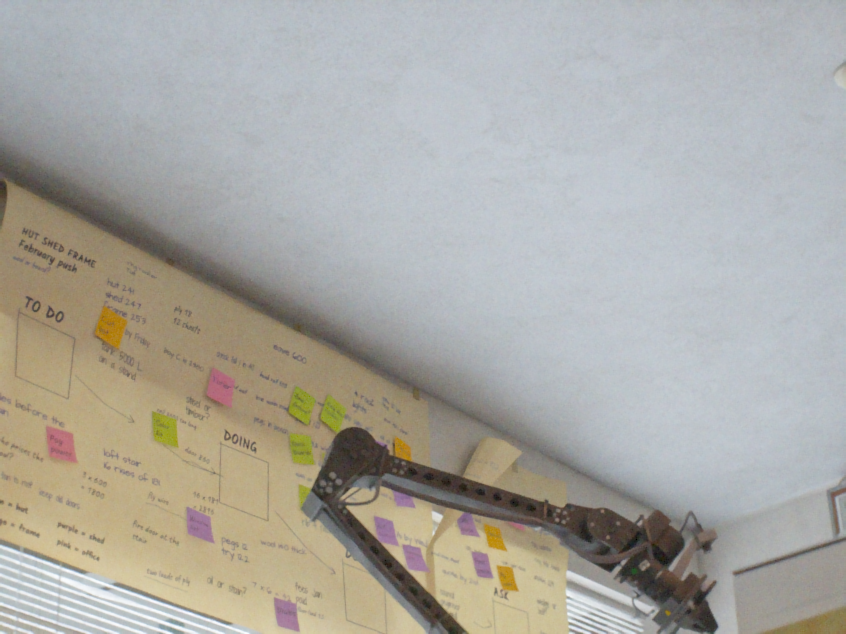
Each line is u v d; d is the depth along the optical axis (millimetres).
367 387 4408
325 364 4295
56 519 3453
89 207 3850
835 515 5168
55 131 3592
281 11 3284
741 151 3739
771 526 5412
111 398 3725
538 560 4812
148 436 3774
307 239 4001
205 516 3814
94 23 3288
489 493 2467
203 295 4025
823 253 4122
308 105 3551
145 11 3265
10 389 3493
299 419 4185
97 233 3822
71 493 3519
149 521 3674
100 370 3730
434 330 4393
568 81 3507
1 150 3643
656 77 3501
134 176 3751
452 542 4522
